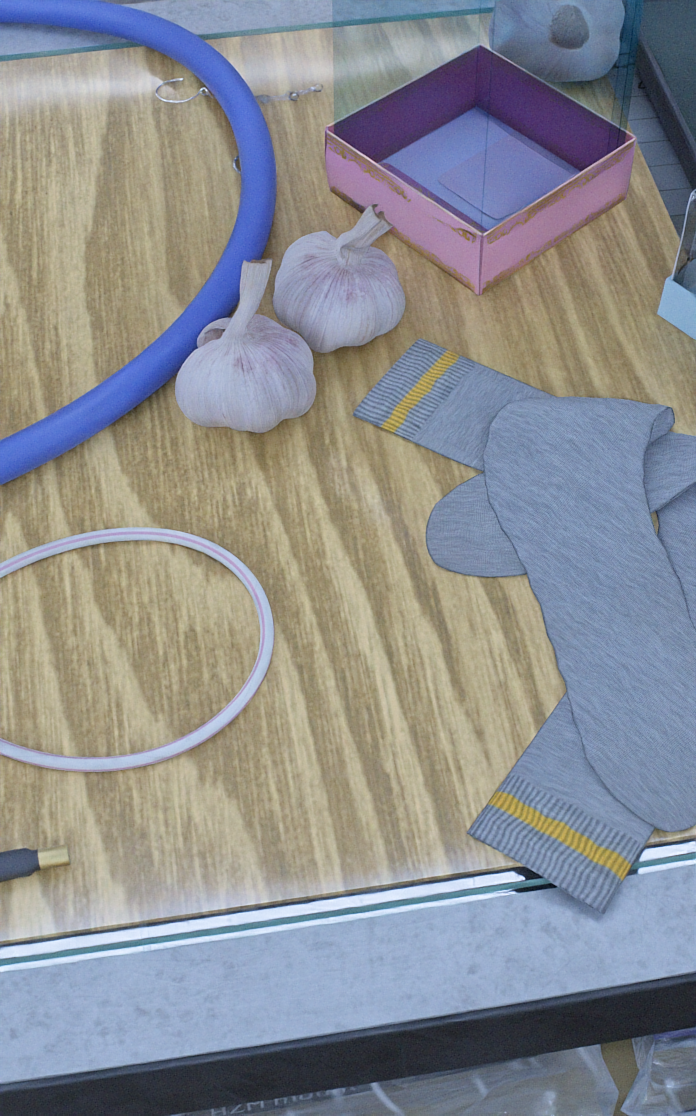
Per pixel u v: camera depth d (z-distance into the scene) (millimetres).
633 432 691
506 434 700
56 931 571
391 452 710
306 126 848
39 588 663
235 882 584
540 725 626
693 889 591
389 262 740
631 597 659
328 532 683
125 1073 549
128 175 822
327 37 897
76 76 873
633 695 630
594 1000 568
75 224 799
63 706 629
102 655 644
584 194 782
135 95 863
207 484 698
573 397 709
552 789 606
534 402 708
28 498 692
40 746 618
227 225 800
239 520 686
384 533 683
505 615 658
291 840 595
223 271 755
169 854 591
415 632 652
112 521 685
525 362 744
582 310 766
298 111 856
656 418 693
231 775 611
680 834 598
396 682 637
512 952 576
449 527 682
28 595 661
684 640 646
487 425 717
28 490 695
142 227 798
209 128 846
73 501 691
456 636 651
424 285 775
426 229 770
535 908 586
